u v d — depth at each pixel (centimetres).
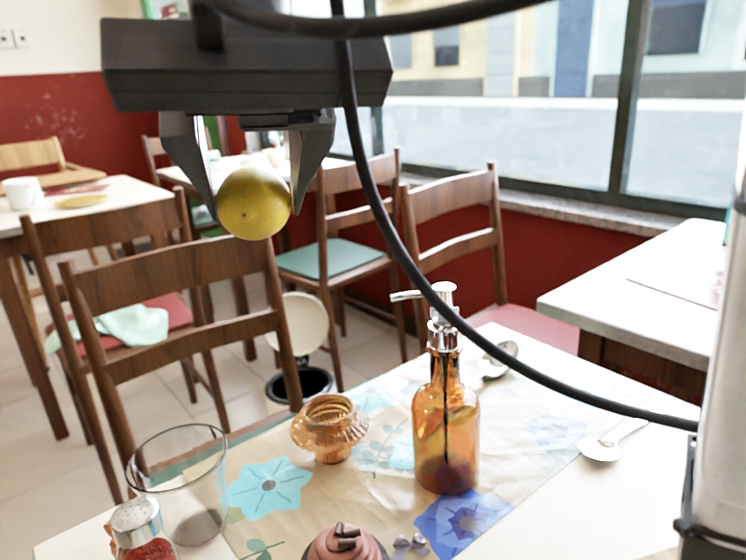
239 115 30.9
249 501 48.2
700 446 23.9
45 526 143.7
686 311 78.3
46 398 171.8
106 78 21.2
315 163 35.2
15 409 196.9
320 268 169.7
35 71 366.6
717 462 22.1
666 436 53.4
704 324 74.4
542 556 41.4
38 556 44.1
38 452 172.9
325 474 51.0
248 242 98.0
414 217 123.7
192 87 22.6
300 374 164.5
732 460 21.7
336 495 48.4
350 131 24.7
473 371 66.2
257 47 23.0
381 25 16.5
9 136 366.9
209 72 22.1
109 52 21.2
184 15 33.8
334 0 22.4
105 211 121.1
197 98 23.2
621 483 47.9
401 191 120.1
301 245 287.5
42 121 376.7
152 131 425.1
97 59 388.1
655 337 71.9
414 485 49.0
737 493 21.9
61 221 117.2
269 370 212.4
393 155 175.2
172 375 213.0
